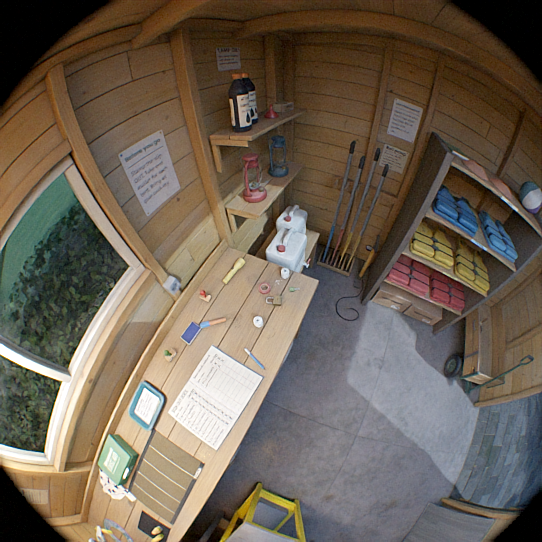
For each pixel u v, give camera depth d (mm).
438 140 715
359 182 1463
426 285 1436
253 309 1011
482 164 789
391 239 1529
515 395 759
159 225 777
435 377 1541
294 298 1038
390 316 1910
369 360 1698
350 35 515
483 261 1182
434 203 952
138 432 668
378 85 799
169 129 575
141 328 866
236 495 1083
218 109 727
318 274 2182
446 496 770
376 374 1626
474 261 1127
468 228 844
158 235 794
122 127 396
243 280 1098
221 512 942
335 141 1331
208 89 598
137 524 330
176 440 674
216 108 713
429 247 1178
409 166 1147
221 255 1191
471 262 1115
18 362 216
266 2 186
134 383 769
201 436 689
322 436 1378
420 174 1033
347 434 1371
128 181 540
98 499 344
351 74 810
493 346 1305
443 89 561
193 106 544
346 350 1759
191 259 1083
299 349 1781
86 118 257
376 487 1056
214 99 666
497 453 819
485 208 1015
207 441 679
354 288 2086
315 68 860
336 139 1312
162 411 741
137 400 745
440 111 712
